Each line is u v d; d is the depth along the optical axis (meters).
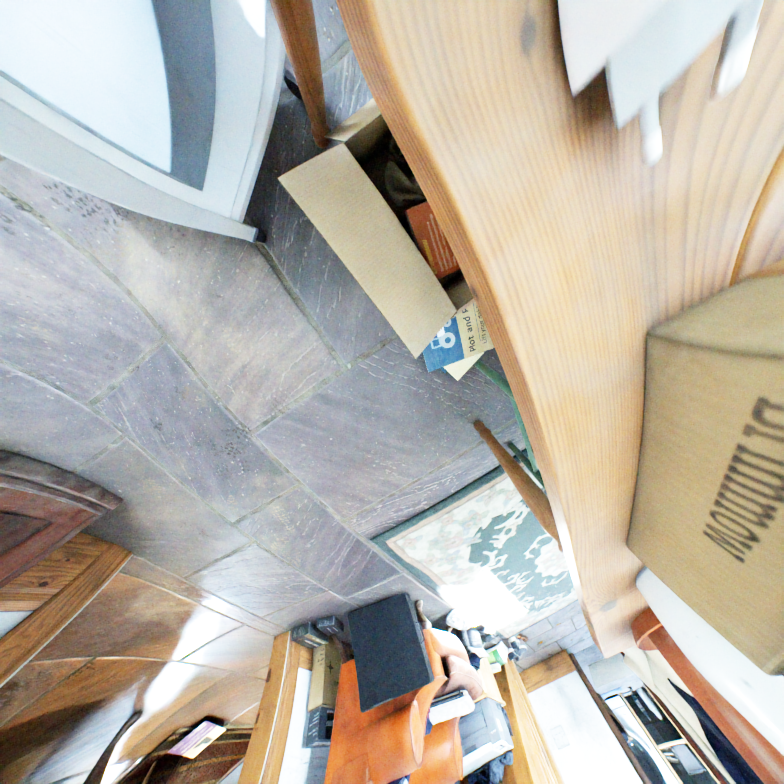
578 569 0.237
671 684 2.106
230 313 0.753
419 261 0.551
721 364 0.100
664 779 4.296
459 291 0.698
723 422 0.109
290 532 1.147
